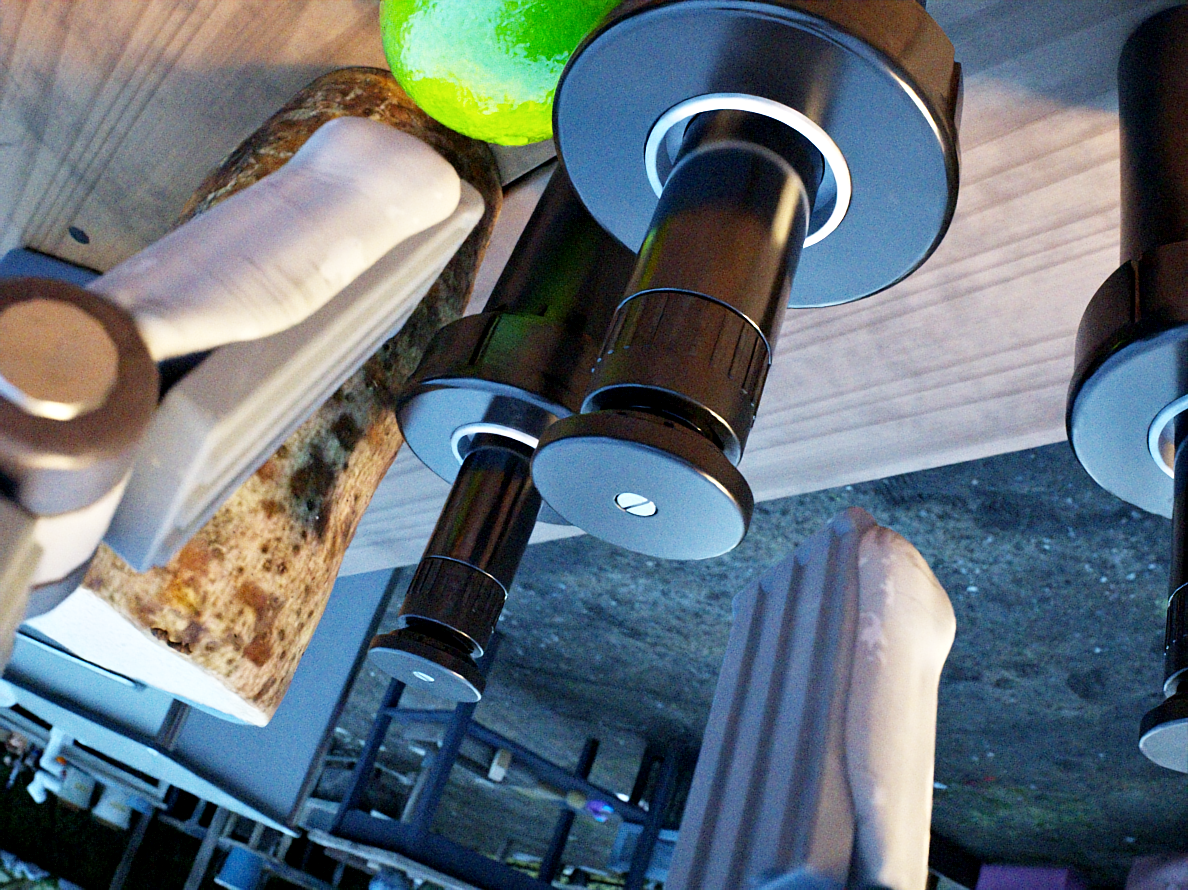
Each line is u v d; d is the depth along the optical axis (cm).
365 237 6.6
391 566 62.5
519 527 21.7
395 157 7.3
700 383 11.1
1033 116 22.7
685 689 304.9
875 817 6.1
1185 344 13.6
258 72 29.7
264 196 6.4
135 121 33.5
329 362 6.3
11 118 35.4
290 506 23.2
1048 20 20.4
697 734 341.0
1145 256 14.7
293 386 5.9
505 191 31.4
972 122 23.5
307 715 142.1
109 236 40.6
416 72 19.6
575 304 22.9
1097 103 21.7
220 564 21.8
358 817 307.4
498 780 313.9
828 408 35.2
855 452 36.9
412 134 27.5
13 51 31.9
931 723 7.3
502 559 21.2
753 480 40.7
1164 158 16.6
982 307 28.7
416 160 7.4
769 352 12.1
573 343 21.6
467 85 19.3
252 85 30.3
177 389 5.1
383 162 7.2
